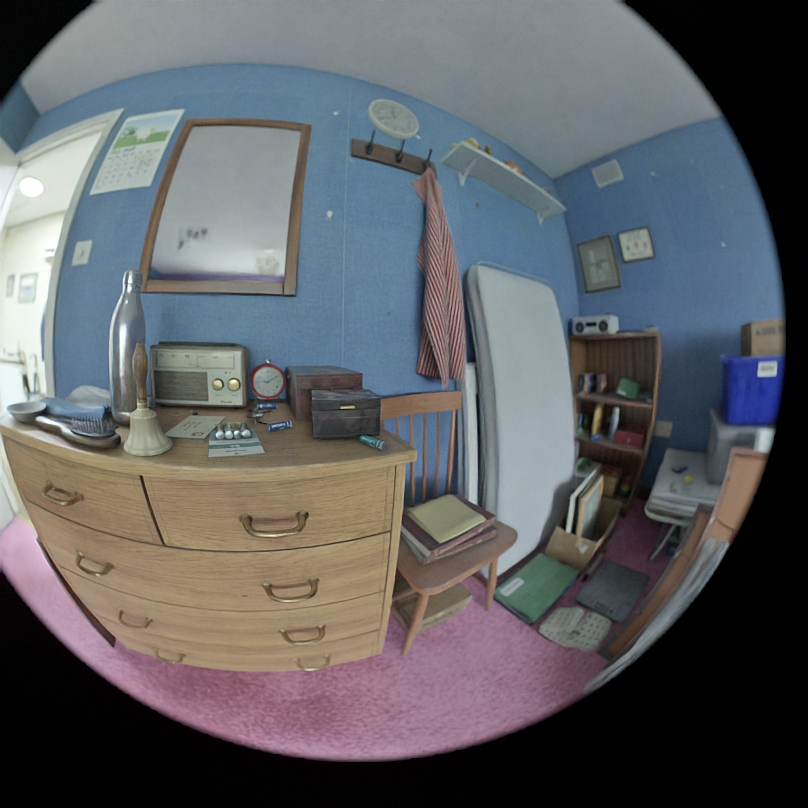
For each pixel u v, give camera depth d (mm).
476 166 985
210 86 641
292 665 261
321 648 296
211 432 391
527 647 244
